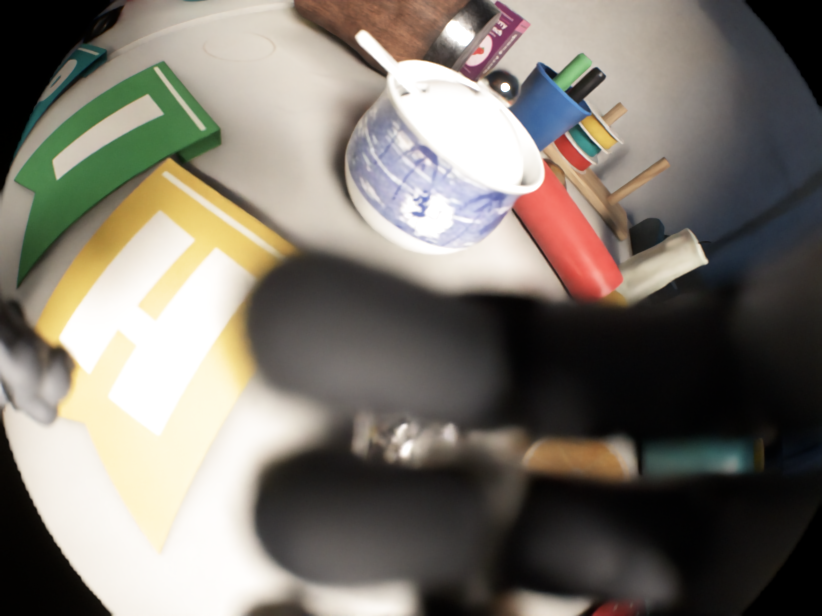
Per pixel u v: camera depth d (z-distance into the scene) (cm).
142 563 6.5
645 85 35.4
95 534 5.6
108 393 8.3
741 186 35.8
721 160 35.6
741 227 39.9
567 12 33.1
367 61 24.9
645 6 25.9
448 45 20.8
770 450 43.6
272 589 9.0
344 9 19.5
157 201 11.3
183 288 11.1
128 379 9.0
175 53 15.8
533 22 36.7
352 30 21.3
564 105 24.5
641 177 37.7
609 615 15.2
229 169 15.4
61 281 8.0
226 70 17.9
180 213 11.8
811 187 24.5
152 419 9.1
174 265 11.2
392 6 18.4
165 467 8.7
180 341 10.5
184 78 15.6
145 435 8.7
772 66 16.8
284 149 17.9
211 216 12.5
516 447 18.1
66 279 8.1
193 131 13.4
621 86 37.6
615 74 36.8
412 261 19.6
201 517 9.0
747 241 40.5
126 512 7.2
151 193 11.2
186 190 12.2
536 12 35.2
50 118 7.8
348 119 22.1
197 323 11.1
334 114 21.6
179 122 13.1
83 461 6.8
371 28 20.3
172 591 6.6
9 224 5.5
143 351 9.6
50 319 7.3
